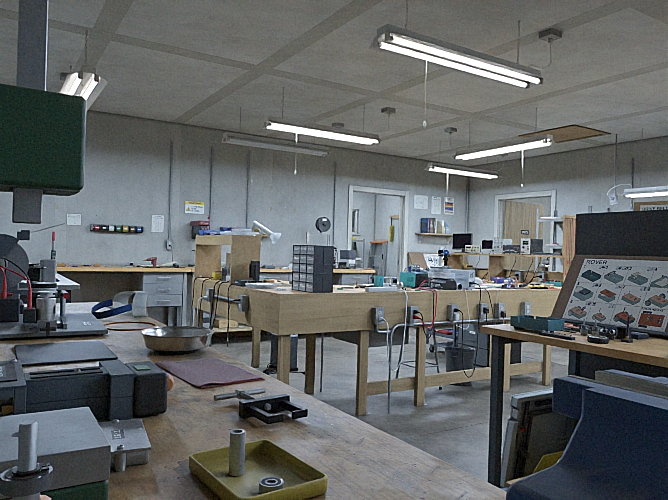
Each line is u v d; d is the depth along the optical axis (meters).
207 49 4.112
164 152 6.529
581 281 2.367
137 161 6.368
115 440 0.560
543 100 5.186
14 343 1.188
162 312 6.548
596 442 0.384
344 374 5.083
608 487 0.353
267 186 7.245
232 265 4.177
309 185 7.581
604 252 2.453
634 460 0.359
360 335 3.808
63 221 5.968
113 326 1.476
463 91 4.976
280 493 0.467
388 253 10.993
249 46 4.025
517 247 5.687
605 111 5.508
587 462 0.378
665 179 6.489
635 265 2.215
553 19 3.414
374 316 3.805
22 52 0.405
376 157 8.178
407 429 3.553
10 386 0.616
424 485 0.524
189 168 6.691
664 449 0.351
